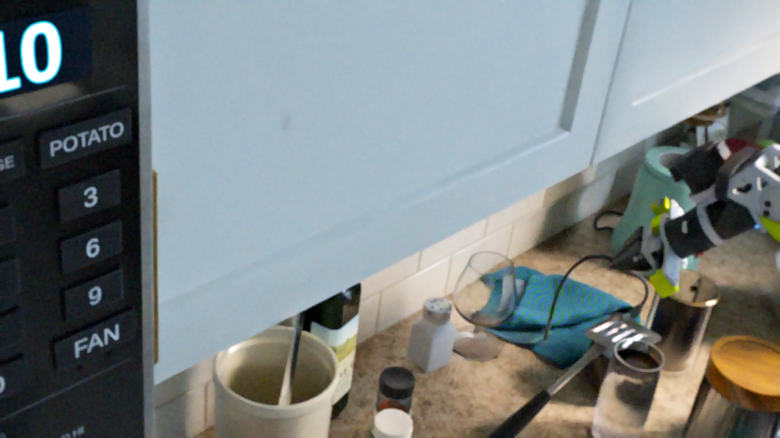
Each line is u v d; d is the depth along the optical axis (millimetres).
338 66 667
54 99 406
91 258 455
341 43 659
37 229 429
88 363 486
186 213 626
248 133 634
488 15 765
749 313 1624
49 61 396
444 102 774
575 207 1762
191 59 574
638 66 966
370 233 765
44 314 453
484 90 806
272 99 636
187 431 1247
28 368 460
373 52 687
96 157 435
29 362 459
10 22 377
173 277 643
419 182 798
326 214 729
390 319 1479
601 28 882
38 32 387
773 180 1205
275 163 665
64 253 442
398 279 1445
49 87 401
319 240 730
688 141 1887
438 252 1493
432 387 1391
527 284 1586
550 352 1472
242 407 1080
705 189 1273
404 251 811
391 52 701
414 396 1371
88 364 486
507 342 1492
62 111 412
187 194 619
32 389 467
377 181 756
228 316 687
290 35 622
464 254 1552
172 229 623
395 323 1497
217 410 1132
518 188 902
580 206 1775
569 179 1697
